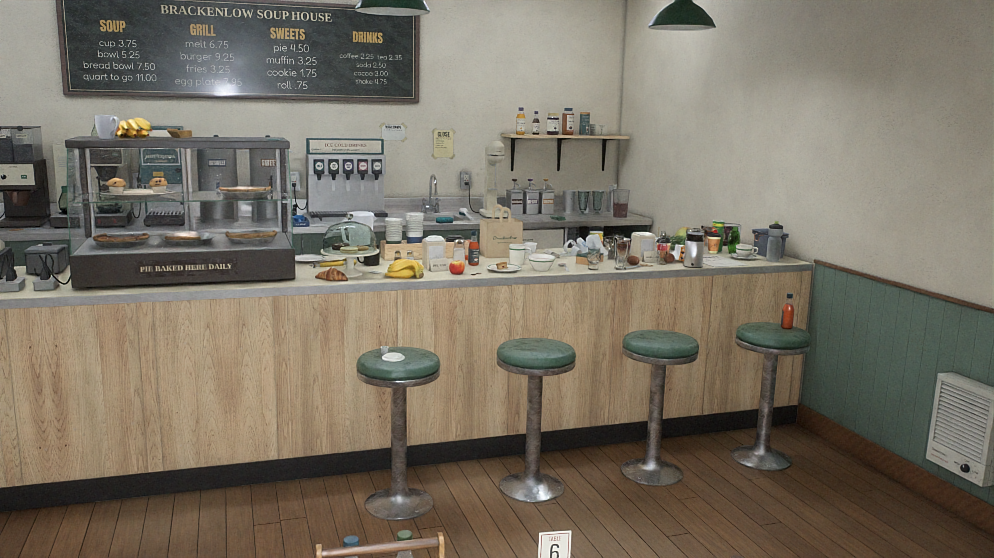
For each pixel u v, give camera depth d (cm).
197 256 360.3
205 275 363.0
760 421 414.9
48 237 495.5
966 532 350.6
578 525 349.6
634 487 385.6
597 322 417.1
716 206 537.5
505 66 625.3
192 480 370.3
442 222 571.4
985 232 346.4
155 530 337.3
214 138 383.9
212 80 562.7
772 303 447.4
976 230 350.5
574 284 408.8
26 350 338.9
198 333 358.6
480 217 605.7
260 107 578.2
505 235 442.8
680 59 571.7
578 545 333.7
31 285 355.9
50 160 545.1
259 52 568.1
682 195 577.1
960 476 363.5
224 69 563.6
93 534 333.0
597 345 419.8
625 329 422.9
